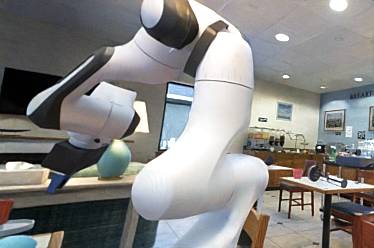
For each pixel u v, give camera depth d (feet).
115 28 13.979
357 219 3.072
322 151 22.030
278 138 21.017
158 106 16.840
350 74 18.090
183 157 1.408
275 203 15.581
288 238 10.120
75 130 2.246
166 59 2.040
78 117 2.192
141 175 1.353
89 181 6.267
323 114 24.561
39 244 3.079
